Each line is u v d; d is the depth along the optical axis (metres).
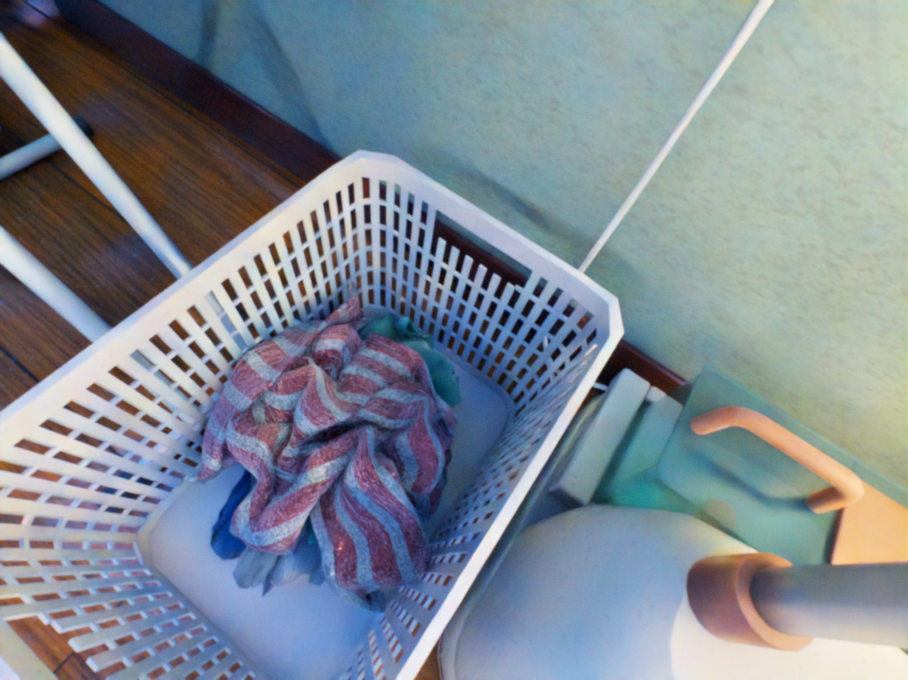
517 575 0.323
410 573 0.368
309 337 0.440
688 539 0.261
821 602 0.176
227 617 0.425
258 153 0.710
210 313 0.364
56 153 0.662
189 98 0.727
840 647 0.239
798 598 0.185
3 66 0.319
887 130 0.273
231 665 0.387
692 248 0.401
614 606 0.246
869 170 0.291
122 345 0.310
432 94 0.454
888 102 0.264
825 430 0.450
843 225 0.320
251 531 0.360
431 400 0.426
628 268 0.457
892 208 0.297
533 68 0.375
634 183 0.391
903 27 0.241
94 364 0.300
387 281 0.547
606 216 0.431
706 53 0.299
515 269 0.561
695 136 0.338
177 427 0.408
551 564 0.294
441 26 0.398
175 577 0.434
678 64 0.313
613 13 0.315
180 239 0.619
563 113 0.386
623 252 0.448
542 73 0.373
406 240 0.474
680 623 0.235
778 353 0.422
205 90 0.682
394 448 0.400
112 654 0.283
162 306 0.320
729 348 0.451
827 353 0.393
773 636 0.202
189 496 0.468
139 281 0.581
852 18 0.250
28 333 0.533
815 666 0.233
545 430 0.328
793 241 0.347
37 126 0.681
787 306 0.386
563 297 0.397
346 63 0.493
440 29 0.400
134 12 0.672
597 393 0.586
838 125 0.285
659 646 0.231
